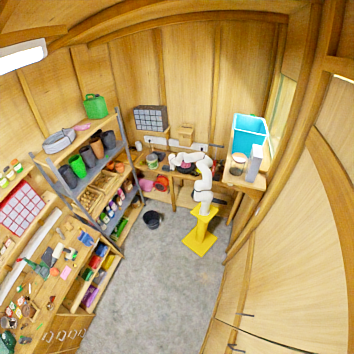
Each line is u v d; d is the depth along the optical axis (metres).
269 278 0.565
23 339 0.468
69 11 0.391
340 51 0.249
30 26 0.342
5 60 0.203
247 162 1.034
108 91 1.775
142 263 1.978
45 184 1.235
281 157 0.834
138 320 1.399
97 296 1.482
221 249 2.089
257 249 0.884
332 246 0.267
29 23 0.315
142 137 2.358
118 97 1.975
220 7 0.687
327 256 0.273
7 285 0.731
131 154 2.293
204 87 1.553
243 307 0.688
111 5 0.485
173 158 1.660
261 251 0.801
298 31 0.518
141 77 1.677
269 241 0.733
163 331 1.307
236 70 1.307
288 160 0.640
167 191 2.643
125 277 1.817
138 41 1.351
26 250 0.994
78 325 1.071
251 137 1.007
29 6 0.212
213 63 1.335
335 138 0.335
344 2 0.144
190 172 1.942
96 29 0.825
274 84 1.016
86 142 1.680
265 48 1.047
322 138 0.392
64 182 1.062
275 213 0.767
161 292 1.683
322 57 0.317
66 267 1.095
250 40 1.047
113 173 1.850
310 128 0.491
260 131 1.177
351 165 0.258
